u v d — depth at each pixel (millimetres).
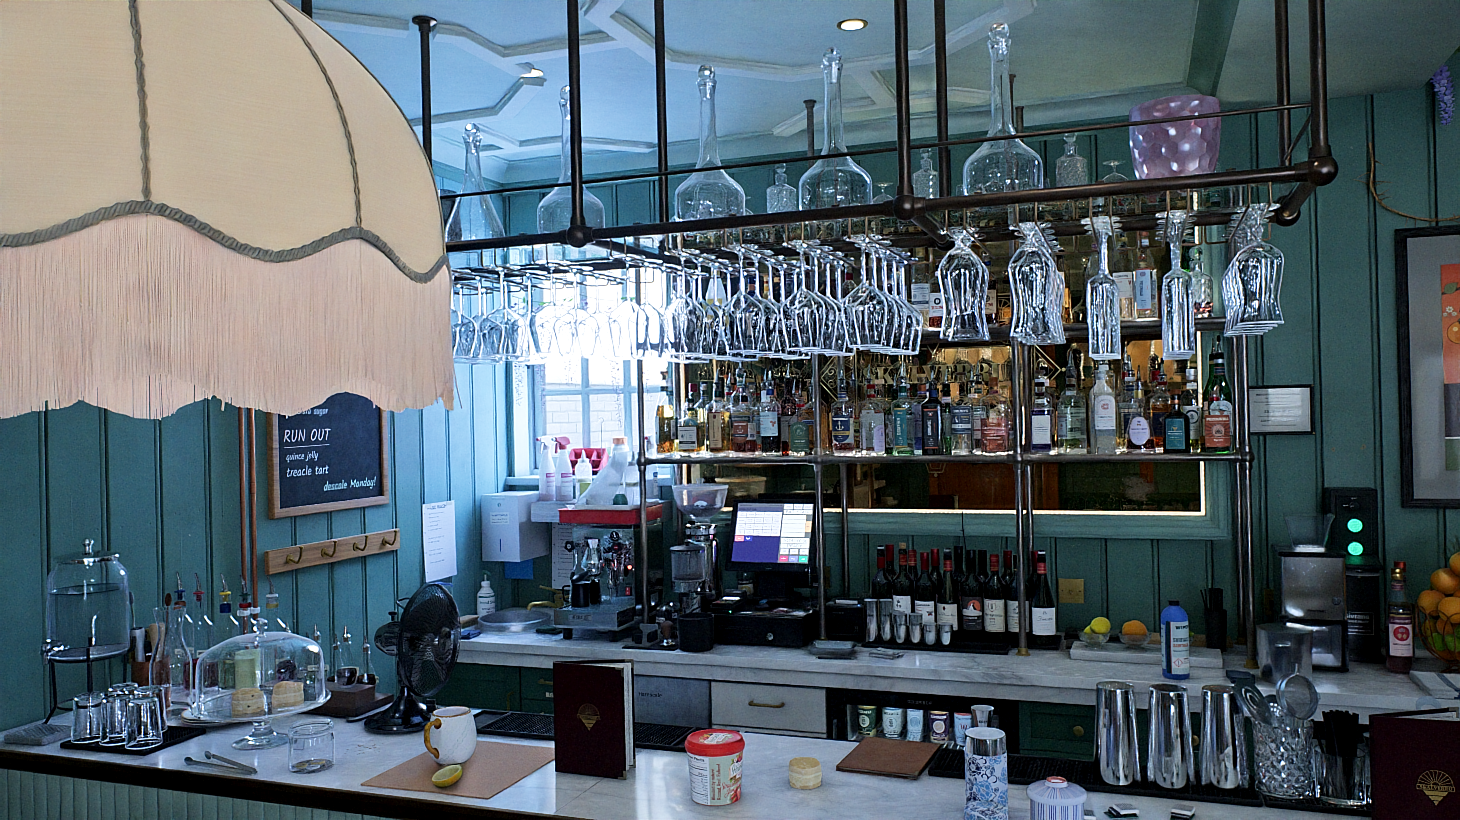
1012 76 3655
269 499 3498
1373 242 3667
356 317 964
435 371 1088
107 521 2965
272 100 933
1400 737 1738
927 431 3795
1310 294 3737
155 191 838
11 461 2710
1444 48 3206
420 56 3332
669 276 4518
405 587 4140
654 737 2462
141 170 831
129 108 836
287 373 901
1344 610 3319
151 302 831
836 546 4315
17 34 833
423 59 3015
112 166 824
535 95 3764
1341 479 3702
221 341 864
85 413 2903
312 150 944
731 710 3772
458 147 4397
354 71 1093
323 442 3727
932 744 2351
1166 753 2049
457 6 2934
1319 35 1845
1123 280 3730
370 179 999
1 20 834
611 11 2926
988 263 3775
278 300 898
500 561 4755
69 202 810
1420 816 1730
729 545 4217
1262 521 3787
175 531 3163
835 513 4292
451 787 2174
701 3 2953
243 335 876
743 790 2127
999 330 3675
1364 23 2973
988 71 3615
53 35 841
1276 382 3769
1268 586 3791
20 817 2579
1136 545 3929
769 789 2129
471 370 4593
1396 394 3645
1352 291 3688
